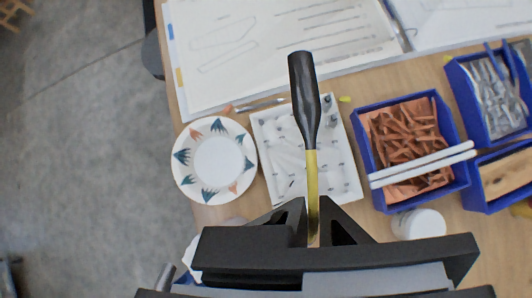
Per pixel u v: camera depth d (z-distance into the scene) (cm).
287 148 50.7
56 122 169.0
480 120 42.9
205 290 7.8
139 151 156.4
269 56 54.5
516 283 43.2
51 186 164.1
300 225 10.2
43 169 166.8
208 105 55.0
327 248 7.2
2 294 144.8
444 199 48.4
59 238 159.1
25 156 171.2
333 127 47.4
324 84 54.2
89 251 154.7
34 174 167.9
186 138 51.8
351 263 6.7
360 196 48.0
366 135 45.3
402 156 46.5
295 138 50.7
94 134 162.6
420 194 48.5
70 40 176.2
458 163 44.1
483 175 41.9
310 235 13.1
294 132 50.8
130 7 170.6
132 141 157.8
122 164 157.2
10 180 171.8
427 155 45.0
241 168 53.5
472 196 43.4
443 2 51.3
